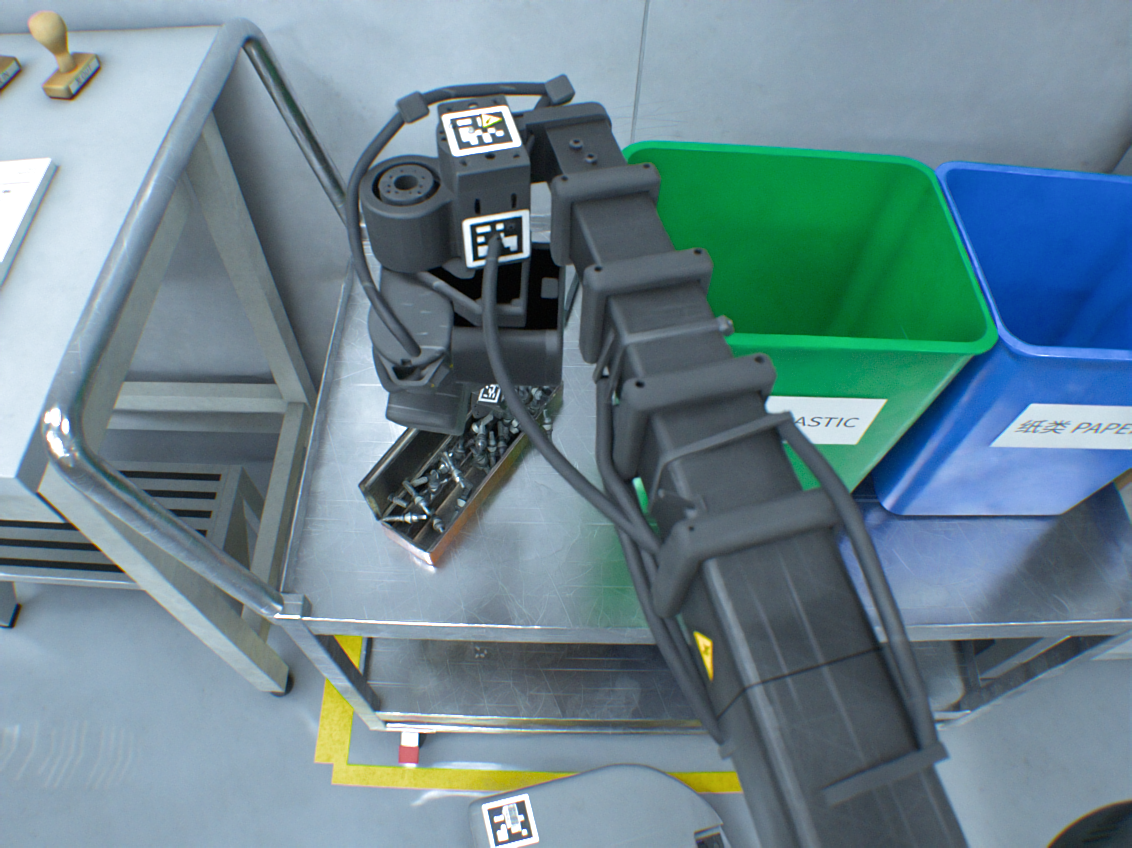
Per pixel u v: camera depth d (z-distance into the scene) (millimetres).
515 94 366
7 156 679
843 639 228
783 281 721
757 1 778
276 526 1156
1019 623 673
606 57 841
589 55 839
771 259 700
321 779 1127
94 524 674
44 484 612
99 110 716
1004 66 822
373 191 370
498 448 775
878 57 824
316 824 1091
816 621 231
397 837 1086
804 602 235
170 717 1167
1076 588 717
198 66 754
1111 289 705
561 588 716
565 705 1005
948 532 750
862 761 209
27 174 646
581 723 990
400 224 349
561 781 990
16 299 582
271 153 952
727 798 1122
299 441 1251
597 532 747
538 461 788
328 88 875
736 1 779
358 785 1124
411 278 391
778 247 688
